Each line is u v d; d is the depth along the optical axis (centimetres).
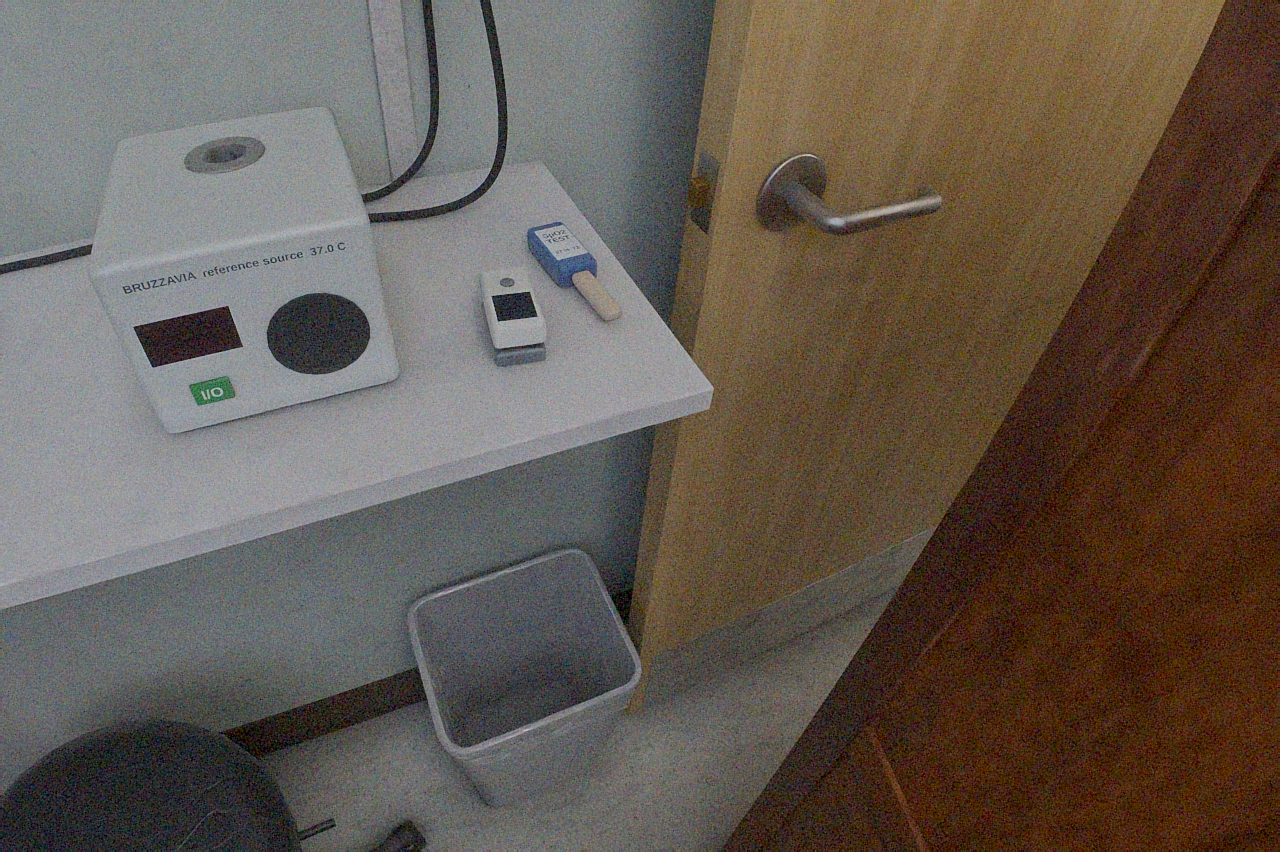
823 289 66.0
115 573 32.7
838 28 47.3
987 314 84.3
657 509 82.0
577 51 59.1
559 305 48.0
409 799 109.5
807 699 126.4
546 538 106.3
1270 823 23.2
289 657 99.1
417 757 114.4
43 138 45.6
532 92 59.9
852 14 47.1
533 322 41.6
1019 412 35.3
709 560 93.8
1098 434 31.3
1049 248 81.0
